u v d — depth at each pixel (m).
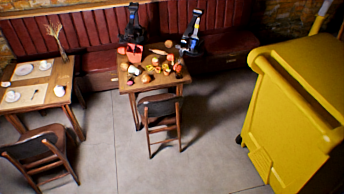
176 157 2.525
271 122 1.880
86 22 2.897
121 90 2.178
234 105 3.020
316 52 1.608
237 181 2.330
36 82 2.276
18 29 2.782
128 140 2.685
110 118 2.911
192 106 3.022
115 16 2.941
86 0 2.868
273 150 1.950
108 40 3.100
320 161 1.434
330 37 1.723
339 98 1.316
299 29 3.962
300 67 1.508
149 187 2.305
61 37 2.942
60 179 2.378
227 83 3.305
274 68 1.561
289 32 3.914
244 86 3.258
